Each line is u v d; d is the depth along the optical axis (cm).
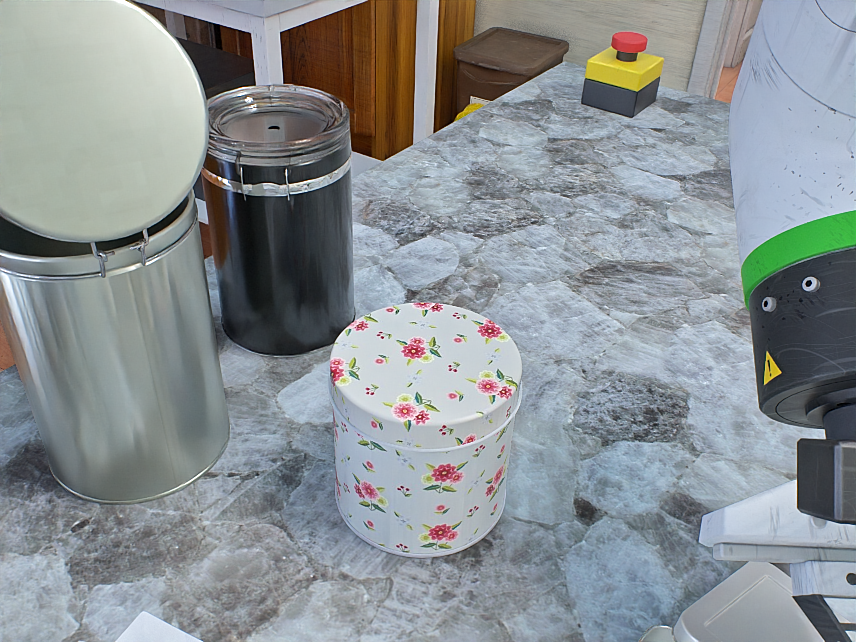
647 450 52.3
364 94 243.3
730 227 75.6
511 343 44.3
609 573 44.7
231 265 54.9
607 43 257.1
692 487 49.9
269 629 41.3
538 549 45.8
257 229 52.2
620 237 73.6
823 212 33.3
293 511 47.4
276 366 57.7
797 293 33.5
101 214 35.6
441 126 283.9
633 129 92.9
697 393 56.9
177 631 41.0
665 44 247.5
